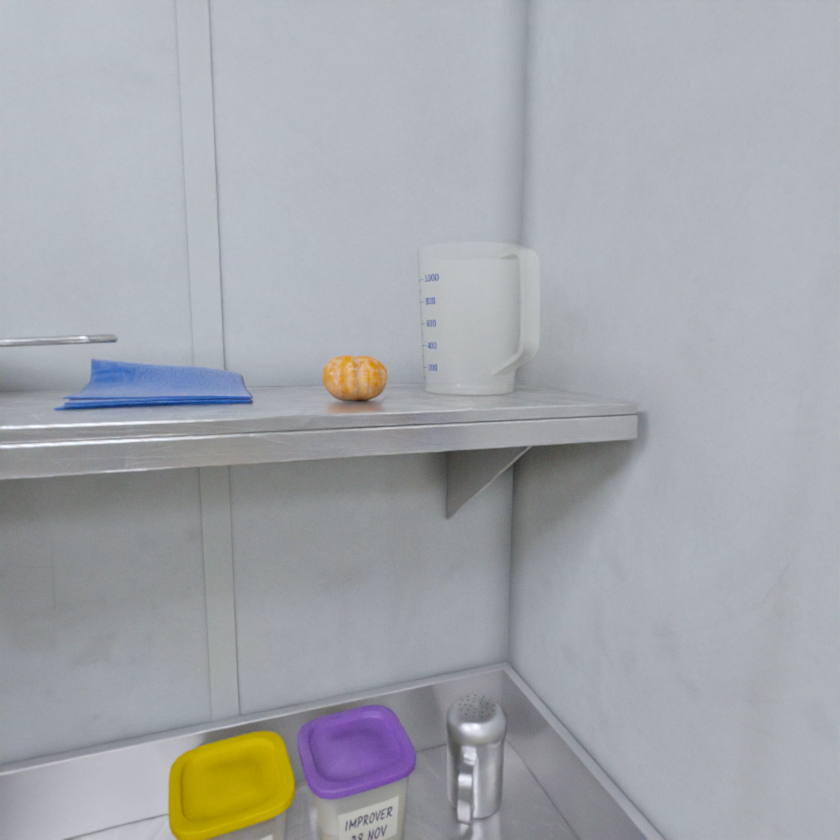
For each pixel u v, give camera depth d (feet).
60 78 1.859
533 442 1.618
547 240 2.286
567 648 2.271
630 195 1.820
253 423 1.357
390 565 2.496
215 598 2.254
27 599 2.037
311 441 1.403
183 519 2.178
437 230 2.358
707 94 1.523
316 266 2.214
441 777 2.458
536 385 2.412
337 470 2.356
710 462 1.564
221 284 2.108
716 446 1.543
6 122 1.827
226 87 2.024
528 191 2.408
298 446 1.394
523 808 2.299
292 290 2.196
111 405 1.517
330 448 1.422
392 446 1.476
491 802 2.249
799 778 1.355
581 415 1.668
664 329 1.705
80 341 1.354
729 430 1.501
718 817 1.589
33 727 2.102
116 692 2.183
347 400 1.683
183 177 2.018
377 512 2.441
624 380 1.884
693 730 1.663
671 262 1.668
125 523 2.111
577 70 2.054
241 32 2.016
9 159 1.843
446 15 2.248
